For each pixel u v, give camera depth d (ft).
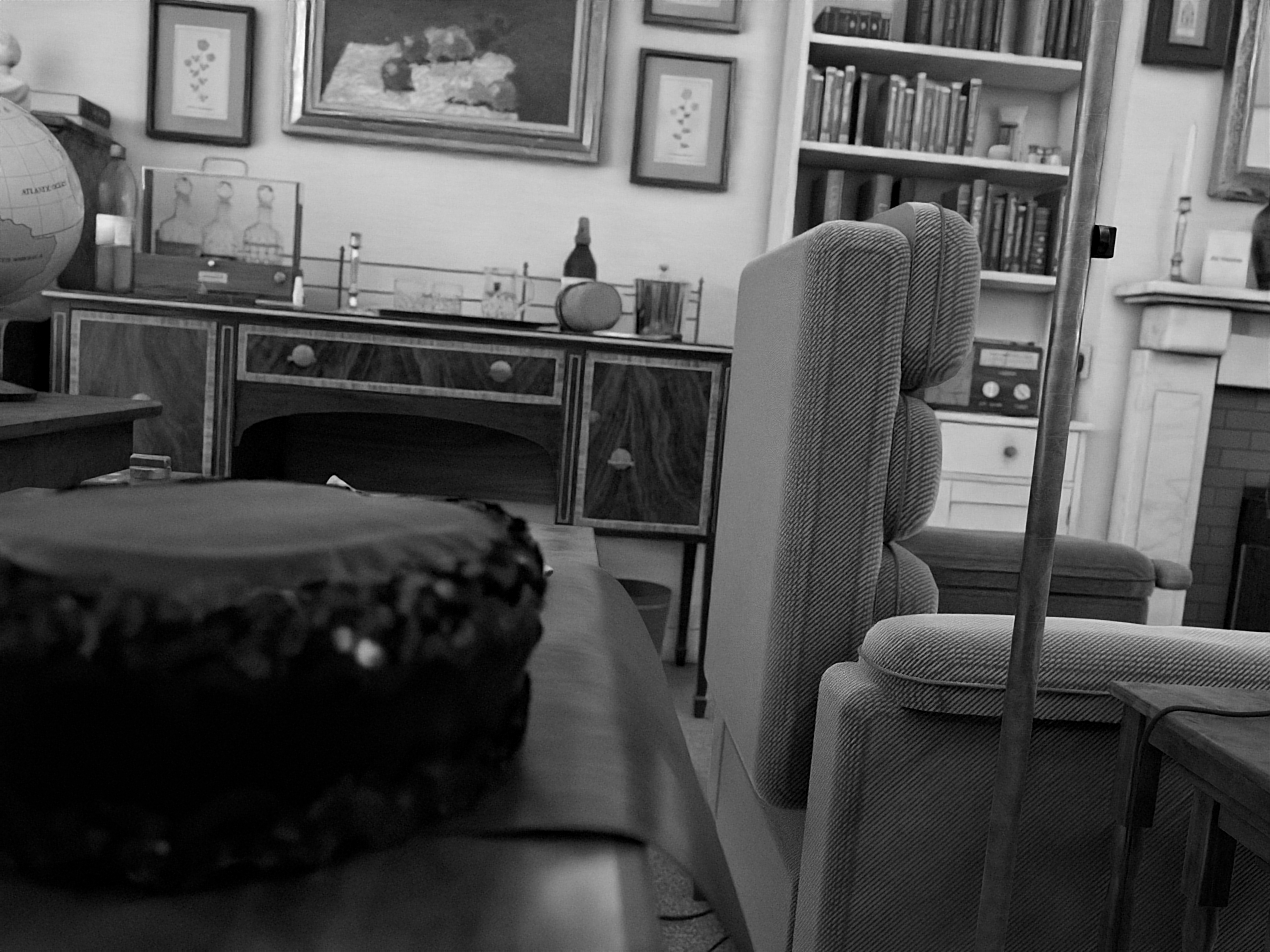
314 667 0.822
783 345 4.216
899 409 4.039
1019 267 9.824
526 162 10.046
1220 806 3.179
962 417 9.209
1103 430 9.523
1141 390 9.233
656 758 1.212
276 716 0.813
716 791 5.998
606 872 0.906
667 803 1.094
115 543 0.868
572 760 1.124
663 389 8.590
